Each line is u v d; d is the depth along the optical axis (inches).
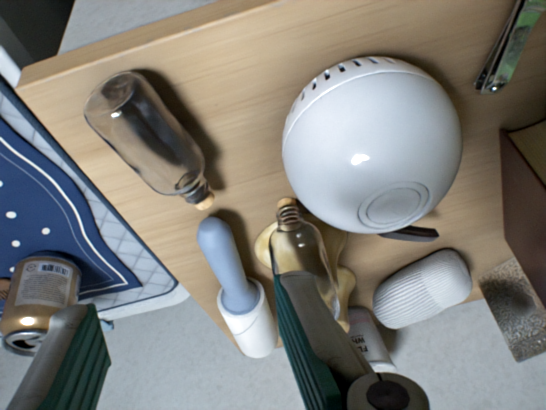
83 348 4.89
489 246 17.47
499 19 9.75
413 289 16.37
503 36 9.92
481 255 17.94
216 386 22.68
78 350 4.78
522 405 18.65
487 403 19.05
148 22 10.65
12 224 16.27
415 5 9.26
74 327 5.03
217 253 12.87
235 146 11.66
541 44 10.40
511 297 17.90
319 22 9.29
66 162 14.37
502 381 19.41
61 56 9.88
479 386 19.53
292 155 9.17
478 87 10.99
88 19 11.73
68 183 14.99
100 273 19.44
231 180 12.63
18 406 3.92
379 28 9.57
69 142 10.83
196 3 10.59
